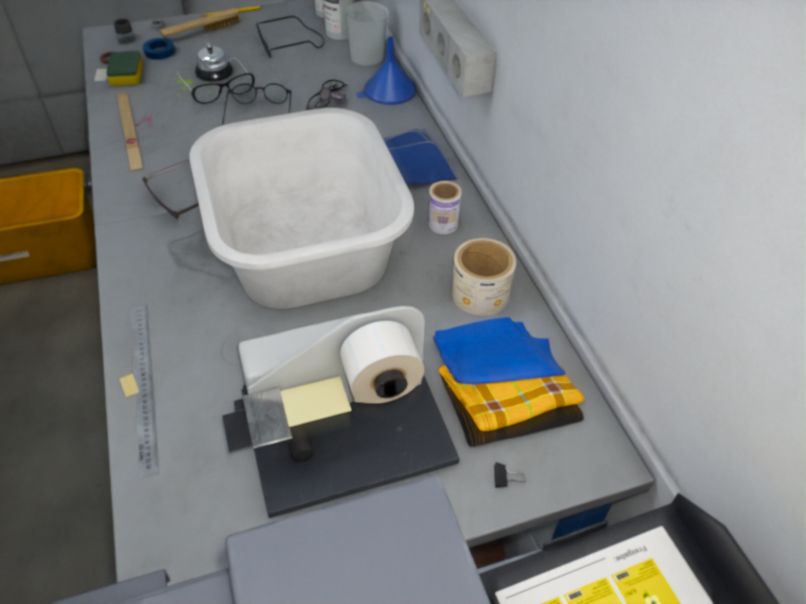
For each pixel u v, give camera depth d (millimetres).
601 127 922
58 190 2409
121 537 915
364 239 1072
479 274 1230
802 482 714
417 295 1202
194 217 1322
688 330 839
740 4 653
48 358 2159
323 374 963
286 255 1047
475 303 1157
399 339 896
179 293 1196
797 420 701
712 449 846
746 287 729
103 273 1223
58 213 2466
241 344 962
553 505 954
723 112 705
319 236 1288
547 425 1022
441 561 570
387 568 566
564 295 1134
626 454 1007
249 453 998
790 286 671
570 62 960
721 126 712
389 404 1030
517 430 1014
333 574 562
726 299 762
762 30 636
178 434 1016
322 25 1811
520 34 1081
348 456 973
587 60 919
